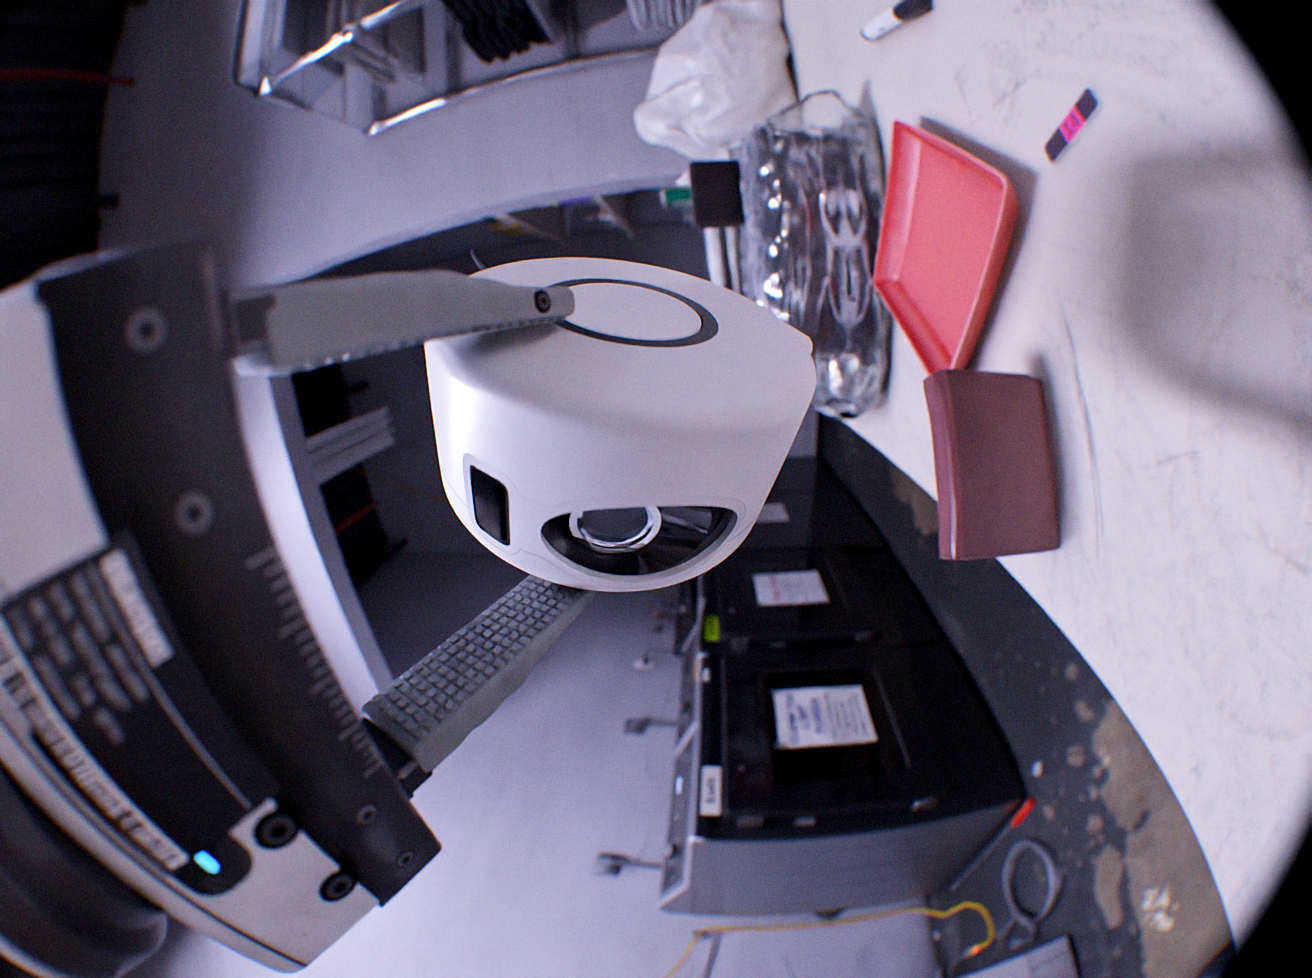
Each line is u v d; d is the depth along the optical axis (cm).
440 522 410.9
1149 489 11.1
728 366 10.8
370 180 104.4
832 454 292.4
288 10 52.2
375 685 190.6
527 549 12.0
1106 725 49.6
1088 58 6.2
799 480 280.7
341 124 97.7
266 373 6.0
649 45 79.2
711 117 58.2
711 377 10.2
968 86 17.1
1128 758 39.7
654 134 66.4
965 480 19.6
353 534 387.4
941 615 140.1
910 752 91.9
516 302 8.7
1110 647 13.0
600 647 281.9
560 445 9.3
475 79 88.9
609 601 328.7
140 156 106.7
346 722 5.4
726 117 57.6
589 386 9.2
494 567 392.4
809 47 42.4
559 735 217.7
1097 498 15.1
